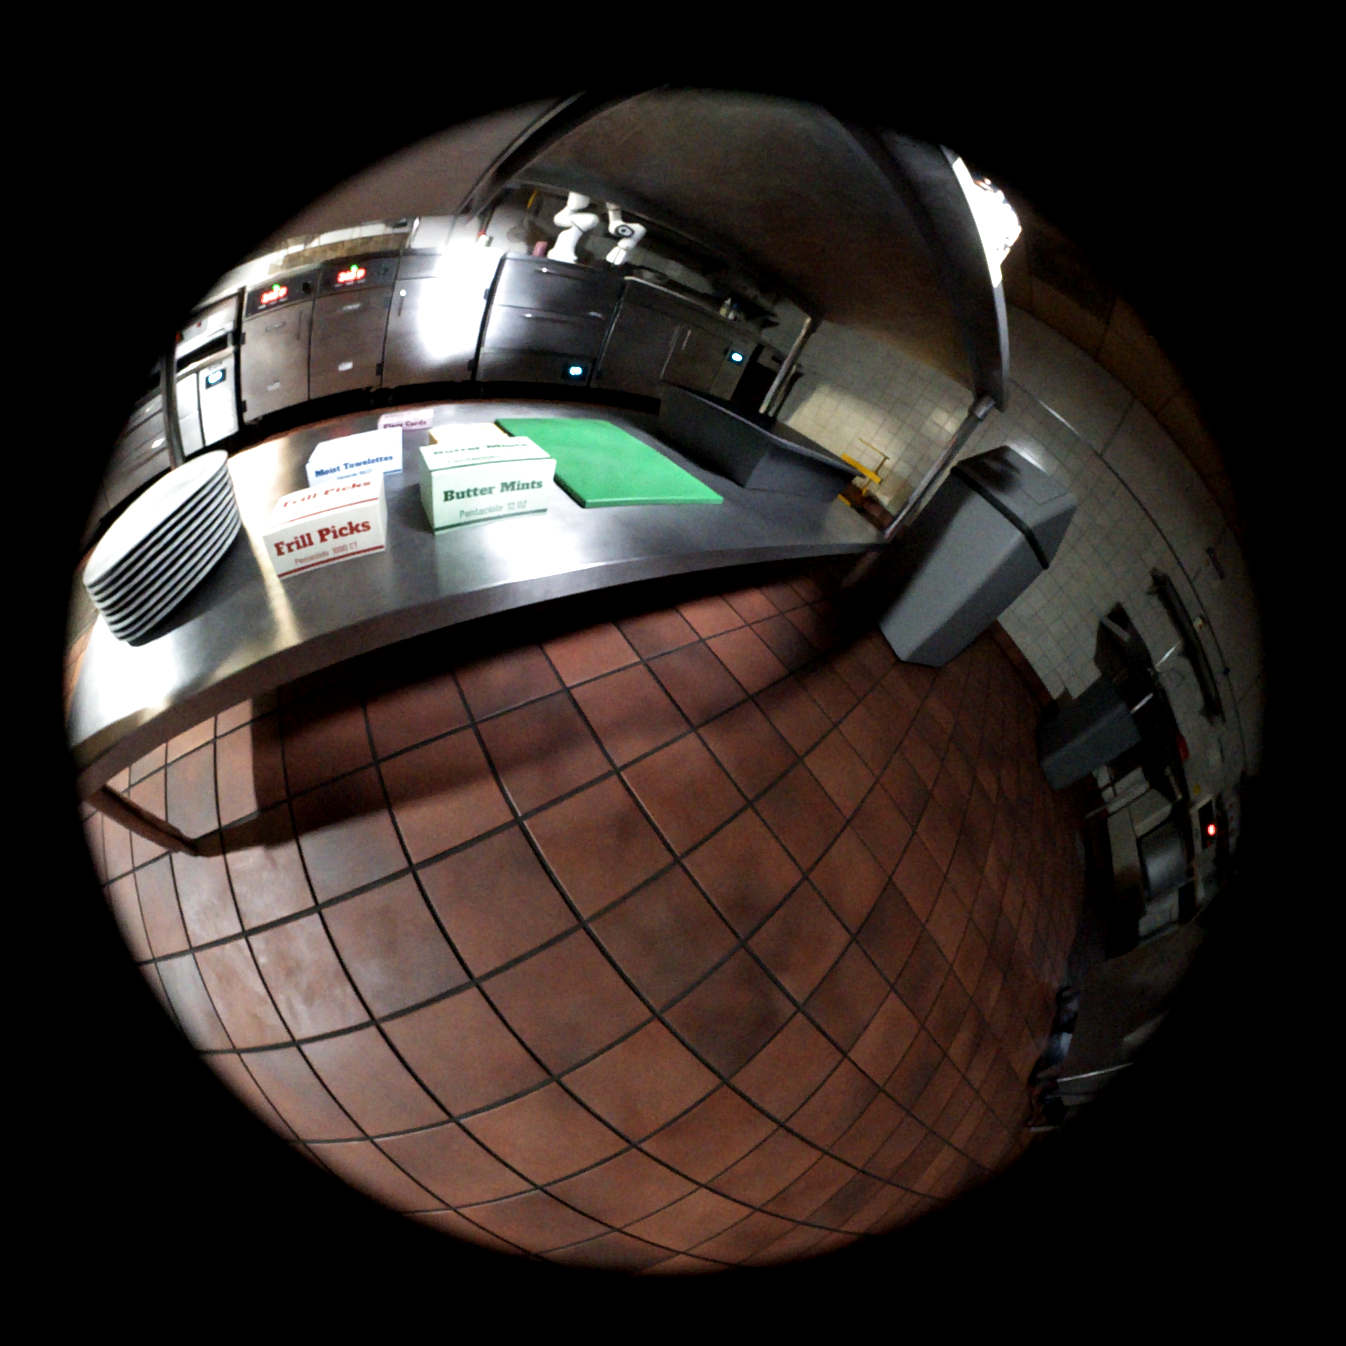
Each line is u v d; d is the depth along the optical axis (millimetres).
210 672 113
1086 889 786
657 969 350
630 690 600
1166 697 805
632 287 1154
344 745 361
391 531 258
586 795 466
